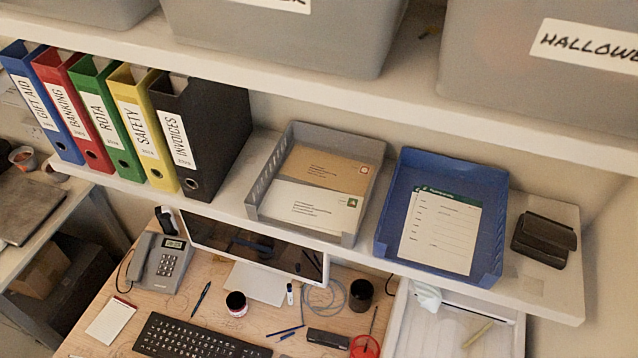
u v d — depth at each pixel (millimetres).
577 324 851
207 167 958
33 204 1518
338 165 1090
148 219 1863
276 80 655
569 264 911
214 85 903
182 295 1509
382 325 1440
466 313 1268
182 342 1381
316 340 1400
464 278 886
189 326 1415
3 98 1542
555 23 475
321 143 1134
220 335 1395
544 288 875
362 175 1068
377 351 1307
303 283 1526
